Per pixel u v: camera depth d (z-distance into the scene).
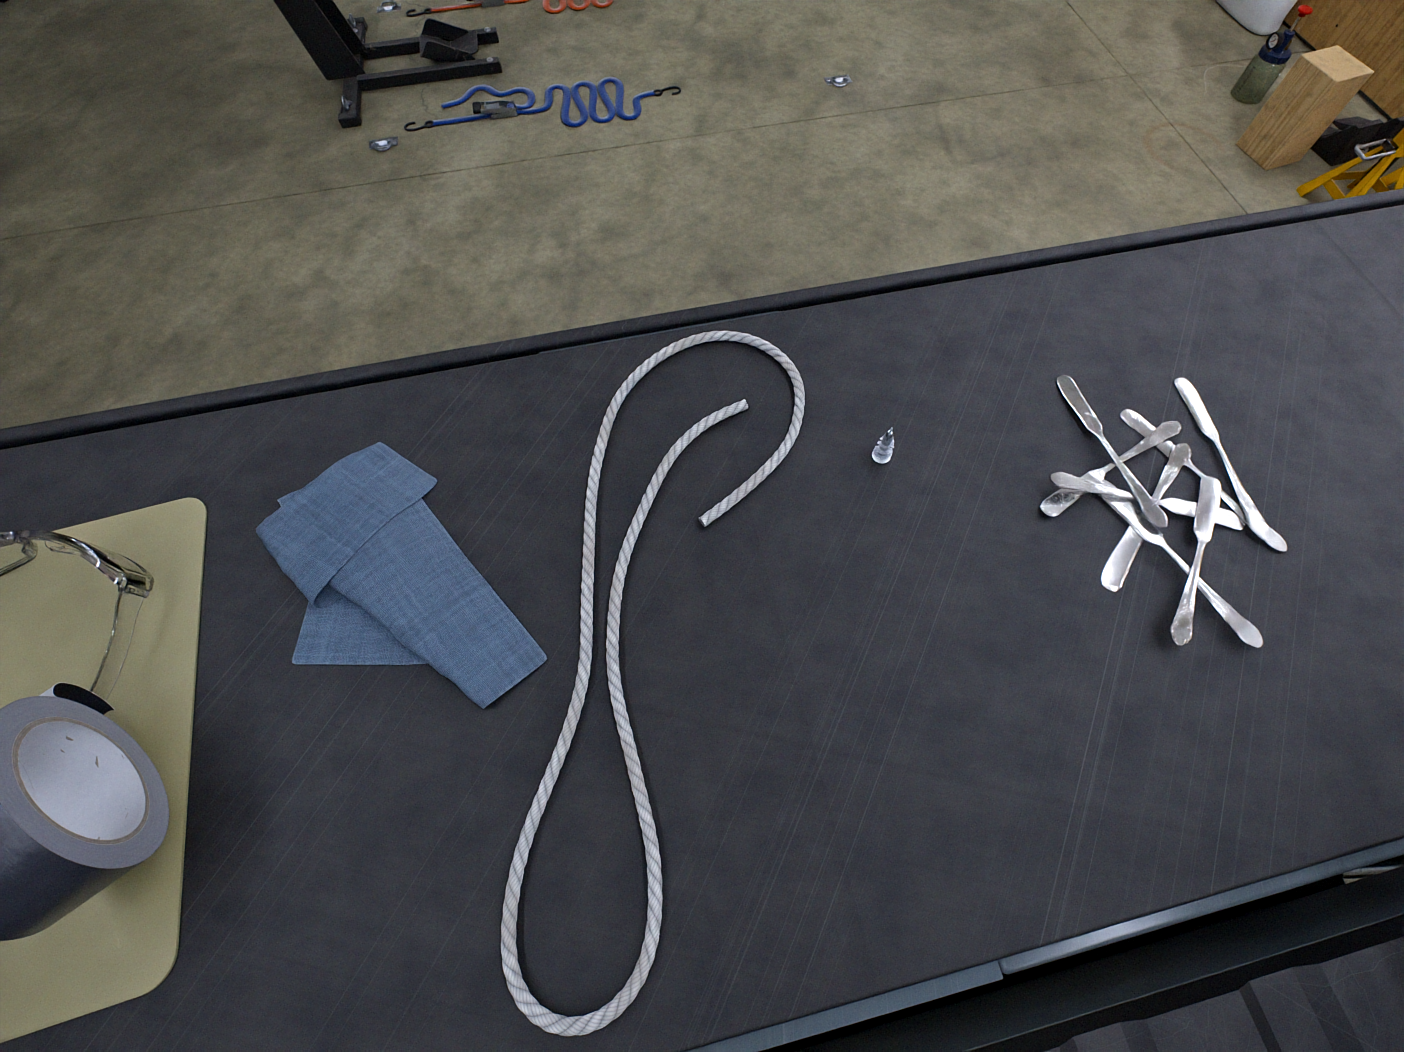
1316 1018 0.361
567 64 2.295
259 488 0.504
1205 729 0.425
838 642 0.450
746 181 2.013
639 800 0.397
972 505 0.499
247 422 0.532
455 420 0.533
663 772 0.412
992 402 0.543
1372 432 0.531
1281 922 0.448
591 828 0.398
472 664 0.433
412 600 0.450
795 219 1.936
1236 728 0.425
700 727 0.425
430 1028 0.353
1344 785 0.409
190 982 0.361
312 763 0.414
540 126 2.134
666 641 0.450
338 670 0.441
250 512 0.495
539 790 0.400
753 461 0.516
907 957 0.368
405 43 2.289
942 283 0.605
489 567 0.475
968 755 0.417
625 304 1.781
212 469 0.512
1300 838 0.396
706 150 2.080
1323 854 0.392
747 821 0.400
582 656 0.437
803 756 0.417
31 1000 0.355
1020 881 0.385
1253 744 0.421
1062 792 0.407
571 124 2.130
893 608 0.462
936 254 1.871
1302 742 0.421
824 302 0.604
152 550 0.478
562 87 2.223
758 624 0.456
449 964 0.366
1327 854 0.392
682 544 0.484
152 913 0.374
